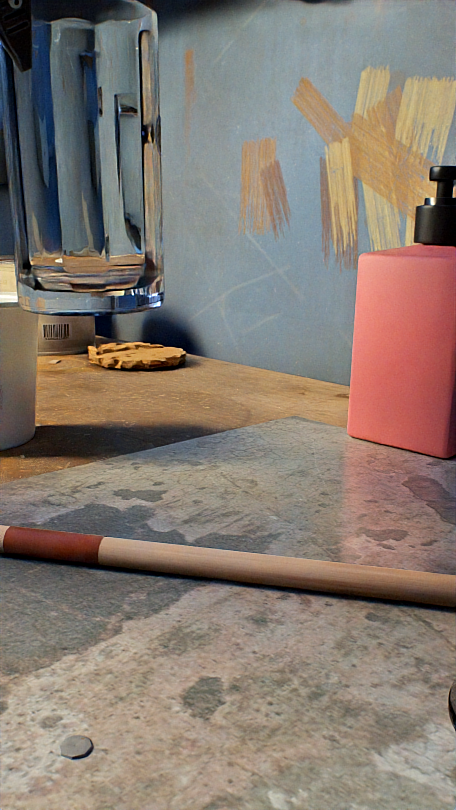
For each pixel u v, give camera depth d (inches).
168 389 25.92
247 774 7.54
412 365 18.36
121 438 19.68
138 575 11.84
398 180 26.09
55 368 29.33
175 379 27.69
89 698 8.71
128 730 8.17
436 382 17.98
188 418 21.92
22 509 14.52
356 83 26.86
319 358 30.06
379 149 26.46
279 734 8.15
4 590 11.27
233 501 15.17
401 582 10.92
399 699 8.81
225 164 32.33
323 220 28.76
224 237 33.05
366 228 27.47
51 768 7.57
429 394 18.15
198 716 8.43
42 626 10.27
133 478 16.46
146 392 25.32
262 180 30.76
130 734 8.11
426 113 25.03
